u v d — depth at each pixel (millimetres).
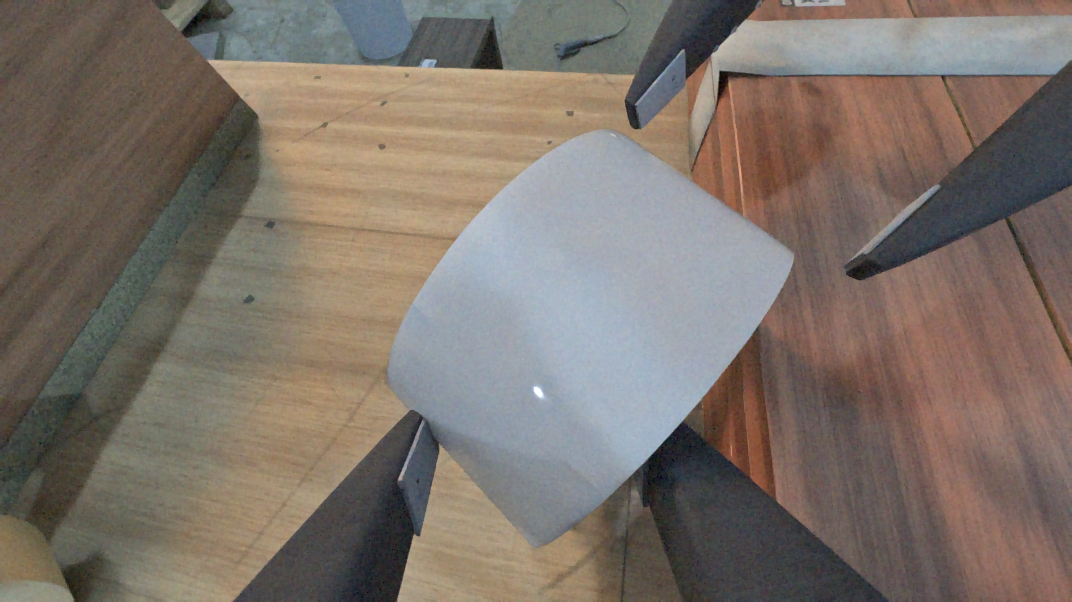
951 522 110
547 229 72
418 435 84
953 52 187
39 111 201
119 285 242
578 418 66
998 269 140
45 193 206
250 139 312
